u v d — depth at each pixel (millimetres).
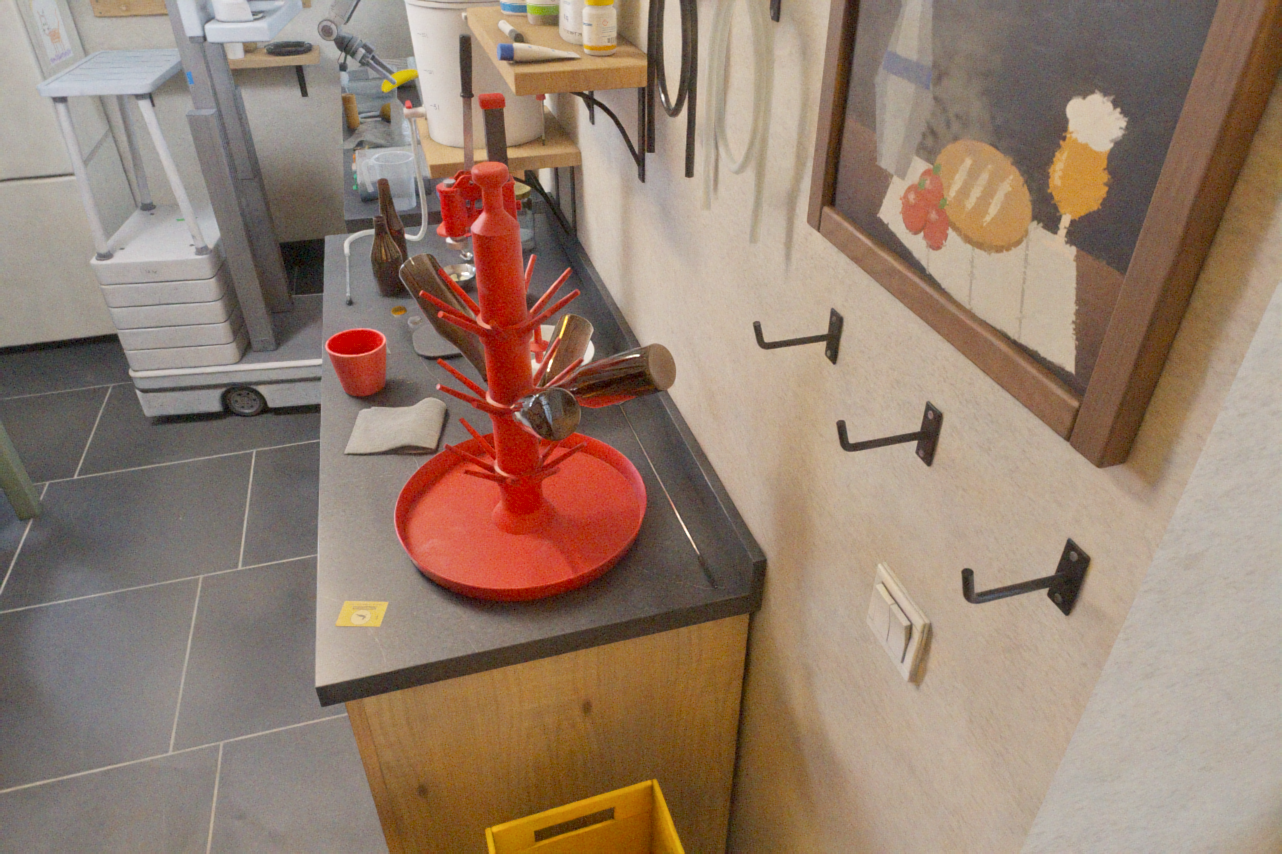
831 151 797
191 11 2404
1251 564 567
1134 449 531
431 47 1817
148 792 1924
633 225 1587
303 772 1965
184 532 2631
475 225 1068
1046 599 633
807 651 1097
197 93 2644
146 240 2898
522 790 1330
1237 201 441
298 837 1839
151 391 3001
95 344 3581
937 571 771
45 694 2141
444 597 1205
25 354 3513
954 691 775
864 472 874
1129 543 547
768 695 1270
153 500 2755
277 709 2105
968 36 598
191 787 1934
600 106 1390
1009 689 695
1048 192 549
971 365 676
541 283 2031
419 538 1297
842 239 798
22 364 3448
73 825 1861
